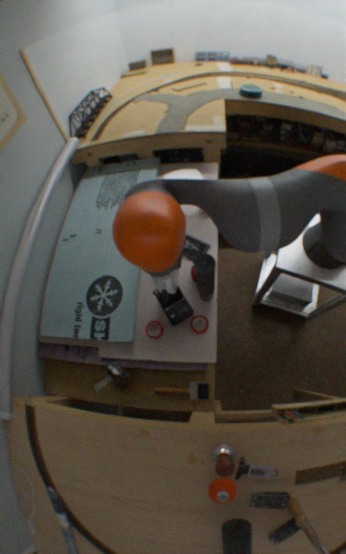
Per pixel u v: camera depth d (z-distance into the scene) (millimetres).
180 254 436
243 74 910
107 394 730
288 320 1618
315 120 850
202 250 763
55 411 495
